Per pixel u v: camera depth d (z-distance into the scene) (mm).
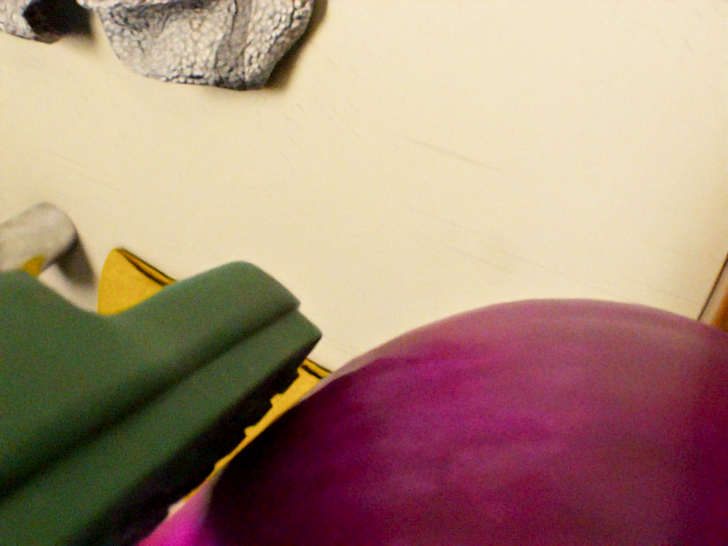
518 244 224
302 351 57
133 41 233
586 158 199
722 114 177
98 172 298
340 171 240
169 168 277
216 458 54
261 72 217
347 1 206
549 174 206
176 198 285
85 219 320
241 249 284
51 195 322
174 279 315
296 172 249
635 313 58
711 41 169
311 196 252
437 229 235
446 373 54
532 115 199
